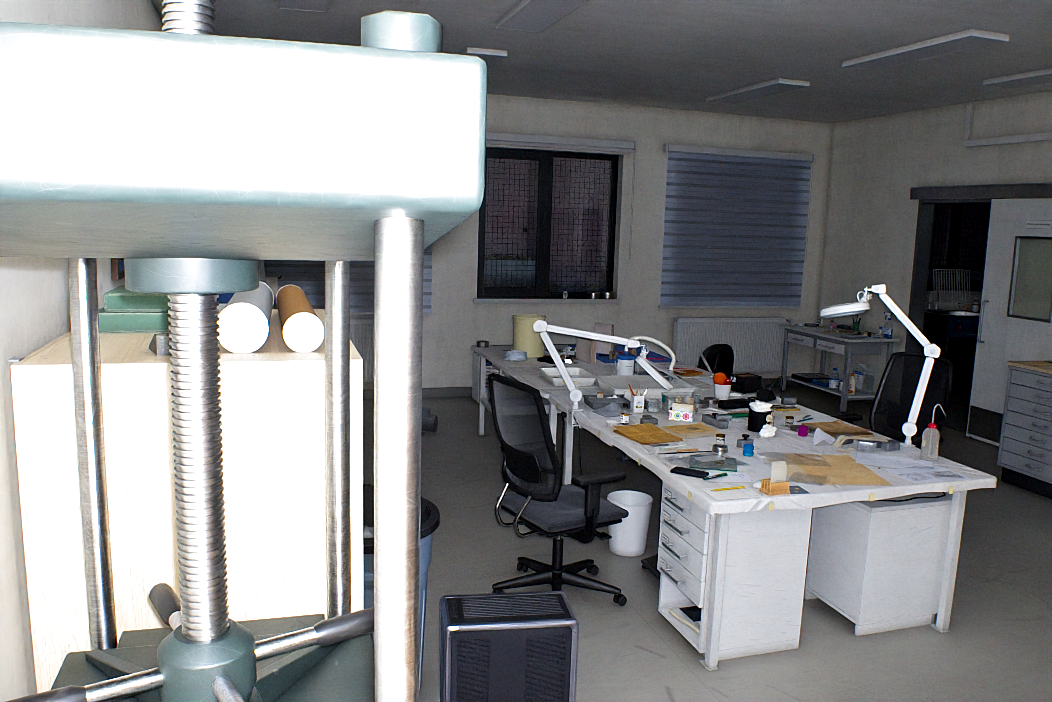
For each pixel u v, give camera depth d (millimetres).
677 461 3660
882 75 6301
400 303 695
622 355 5409
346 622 1186
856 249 8878
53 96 558
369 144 625
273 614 1629
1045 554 4632
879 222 8522
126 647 1353
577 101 8328
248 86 594
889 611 3682
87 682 1242
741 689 3201
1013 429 5899
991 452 6858
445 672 2710
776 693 3176
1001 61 5561
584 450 6585
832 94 7290
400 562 731
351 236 788
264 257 937
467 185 652
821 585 3897
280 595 1627
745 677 3289
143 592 1549
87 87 564
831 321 9078
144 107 576
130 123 575
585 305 8690
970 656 3475
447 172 646
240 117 596
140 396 1495
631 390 4587
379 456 720
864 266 8760
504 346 6883
